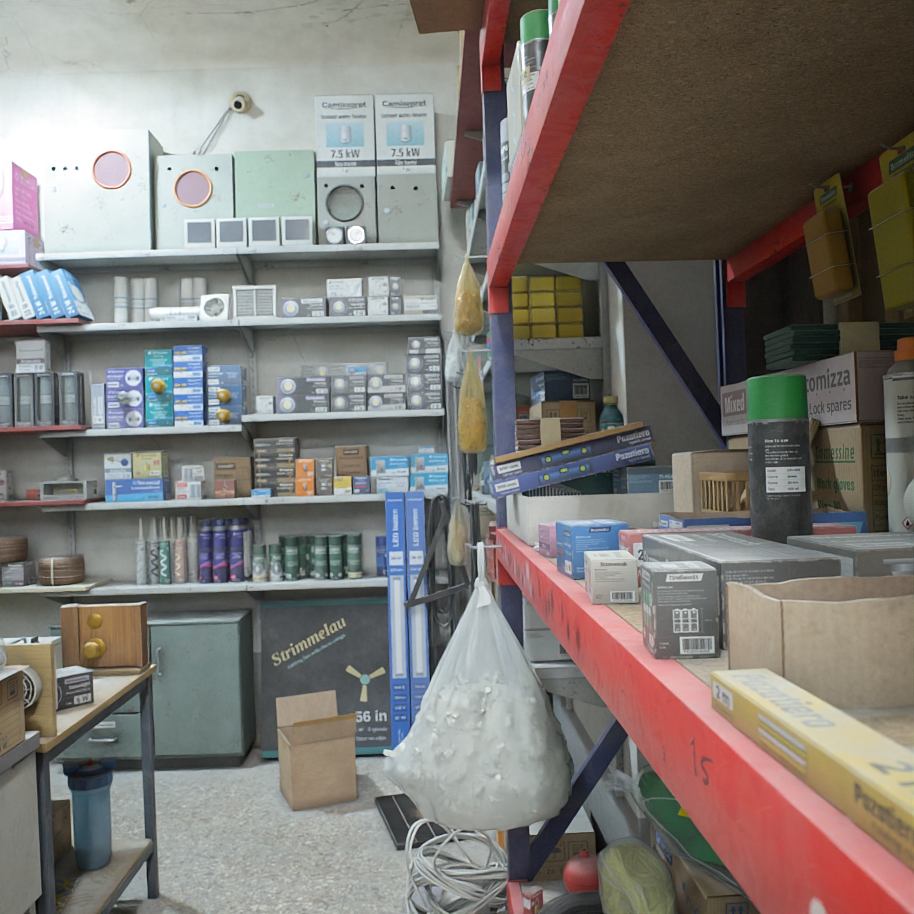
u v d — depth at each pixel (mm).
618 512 1463
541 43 1273
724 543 764
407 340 3955
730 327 1908
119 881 2355
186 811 3333
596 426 2440
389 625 3712
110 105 4133
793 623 468
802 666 468
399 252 4035
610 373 2226
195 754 3787
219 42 4044
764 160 1267
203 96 4148
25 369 3828
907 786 303
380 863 2848
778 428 881
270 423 4115
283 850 2966
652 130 1140
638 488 1592
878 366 1078
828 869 313
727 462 1306
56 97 4126
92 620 2572
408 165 3966
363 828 3134
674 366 1917
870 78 992
